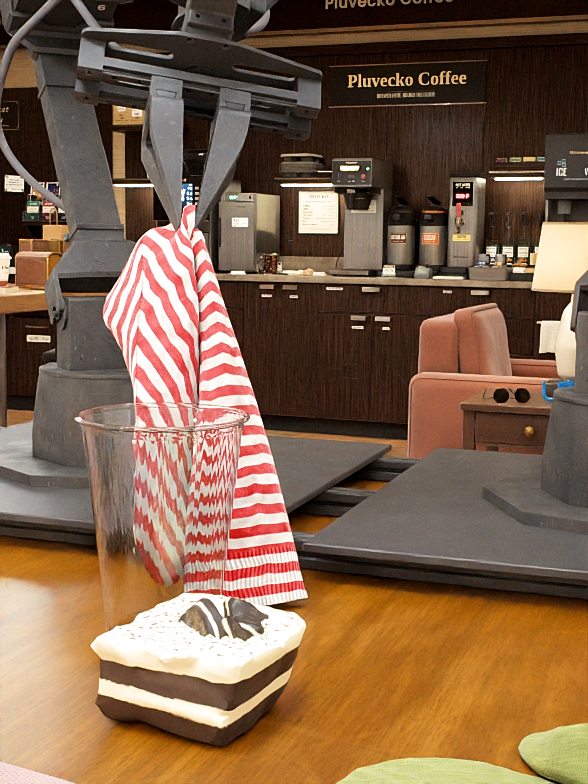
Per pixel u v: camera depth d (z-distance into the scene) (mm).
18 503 849
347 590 739
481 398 4008
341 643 642
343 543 749
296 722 536
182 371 696
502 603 717
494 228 6923
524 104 6782
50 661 609
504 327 5005
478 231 6695
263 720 538
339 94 7135
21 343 7487
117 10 7599
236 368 704
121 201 7772
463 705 558
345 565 774
